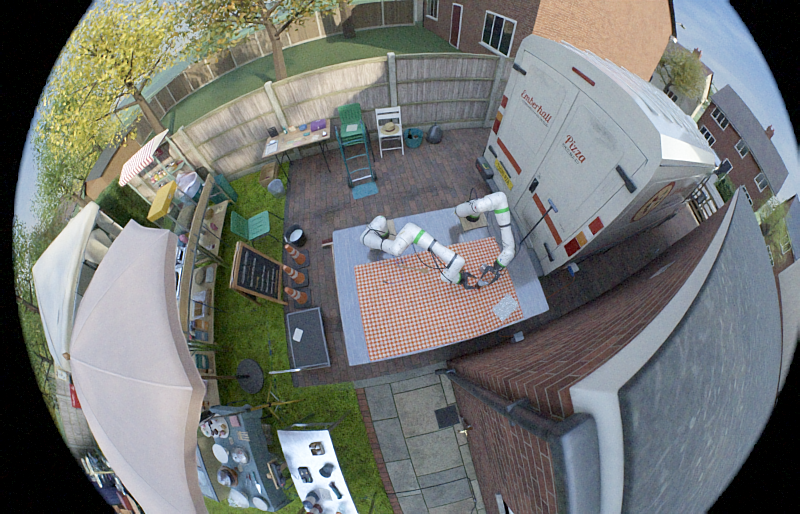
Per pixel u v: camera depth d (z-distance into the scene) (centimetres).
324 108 326.5
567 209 187.5
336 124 363.1
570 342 96.2
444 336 179.3
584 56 110.3
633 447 13.9
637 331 51.9
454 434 206.1
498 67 309.4
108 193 170.8
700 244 89.0
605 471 18.4
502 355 151.5
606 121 113.3
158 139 185.5
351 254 212.5
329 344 255.7
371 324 183.8
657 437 12.7
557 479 22.9
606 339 66.7
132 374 37.5
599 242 180.2
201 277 250.9
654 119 78.1
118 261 63.6
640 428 15.0
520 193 261.1
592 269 296.7
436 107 381.1
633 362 28.2
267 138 333.6
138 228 87.4
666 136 73.9
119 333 43.0
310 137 316.3
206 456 106.6
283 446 131.3
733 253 27.5
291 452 129.5
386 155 397.1
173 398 46.2
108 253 64.5
